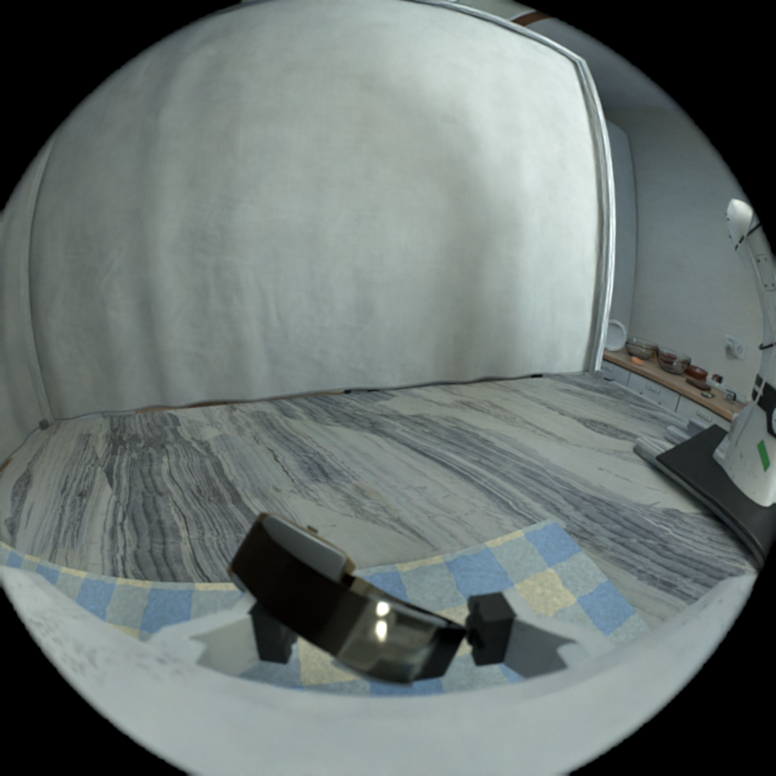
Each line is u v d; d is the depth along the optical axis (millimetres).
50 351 376
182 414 473
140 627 138
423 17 276
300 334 514
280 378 529
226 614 62
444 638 62
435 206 474
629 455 345
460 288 536
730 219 147
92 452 342
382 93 363
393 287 509
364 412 485
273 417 468
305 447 390
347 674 138
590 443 382
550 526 247
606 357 1243
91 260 357
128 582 171
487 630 63
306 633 57
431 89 375
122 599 154
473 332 573
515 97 391
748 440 191
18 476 244
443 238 500
